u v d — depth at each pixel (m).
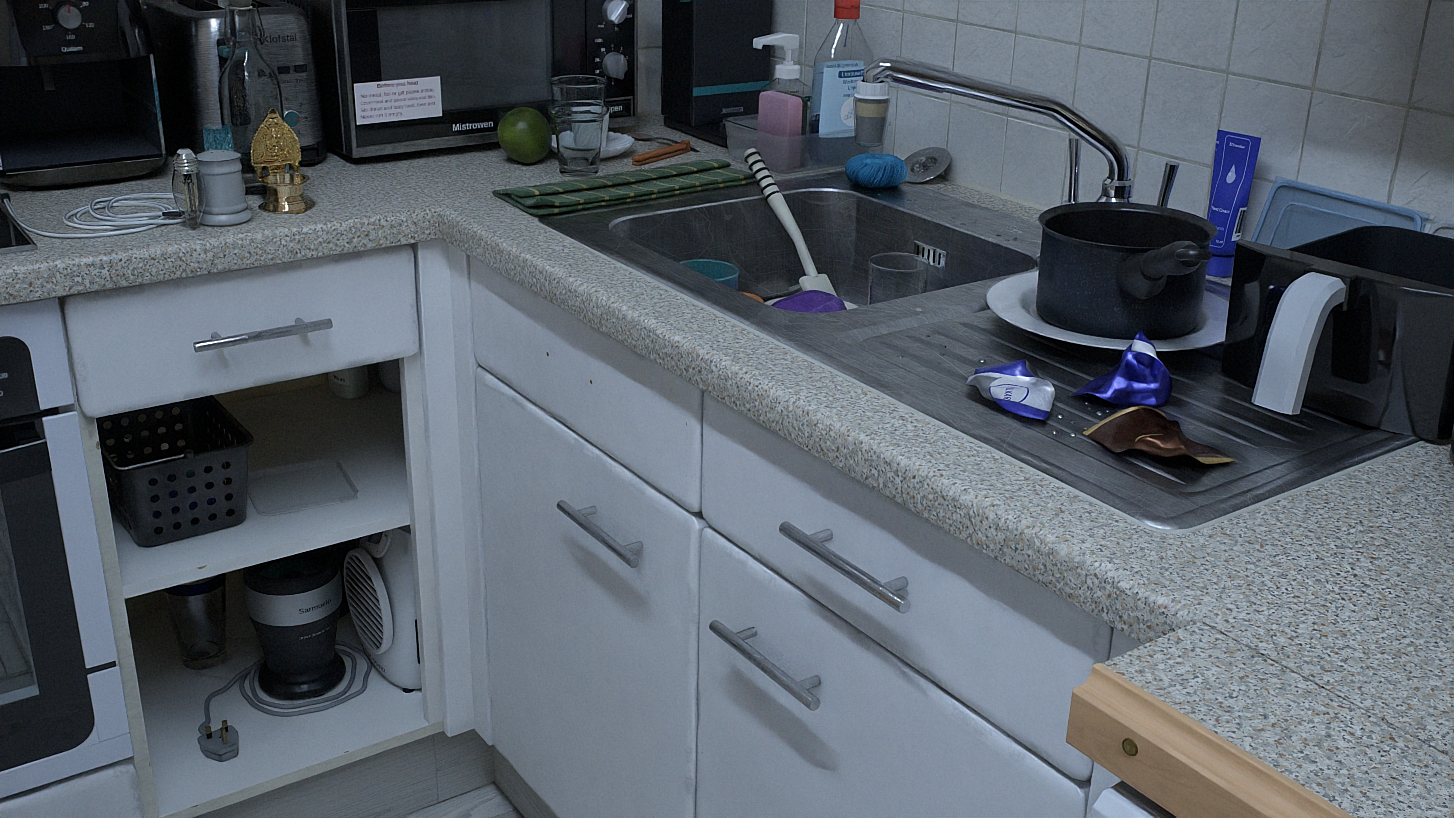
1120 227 1.424
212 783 1.889
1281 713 0.796
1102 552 0.963
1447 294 1.095
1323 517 1.018
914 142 1.943
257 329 1.664
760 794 1.413
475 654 1.976
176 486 1.784
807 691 1.259
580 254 1.557
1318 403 1.197
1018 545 1.006
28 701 1.659
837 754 1.285
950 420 1.152
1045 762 1.068
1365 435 1.148
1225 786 0.752
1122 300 1.299
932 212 1.742
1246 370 1.248
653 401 1.427
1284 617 0.890
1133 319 1.304
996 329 1.378
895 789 1.223
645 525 1.494
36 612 1.630
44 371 1.548
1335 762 0.756
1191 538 0.984
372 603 2.056
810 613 1.275
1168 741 0.786
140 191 1.755
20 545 1.594
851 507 1.192
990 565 1.064
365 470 2.022
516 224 1.660
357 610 2.130
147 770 1.793
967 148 1.863
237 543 1.819
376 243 1.691
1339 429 1.174
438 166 1.907
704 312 1.392
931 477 1.072
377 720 2.025
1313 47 1.435
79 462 1.598
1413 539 0.990
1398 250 1.325
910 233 1.747
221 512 1.836
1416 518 1.020
